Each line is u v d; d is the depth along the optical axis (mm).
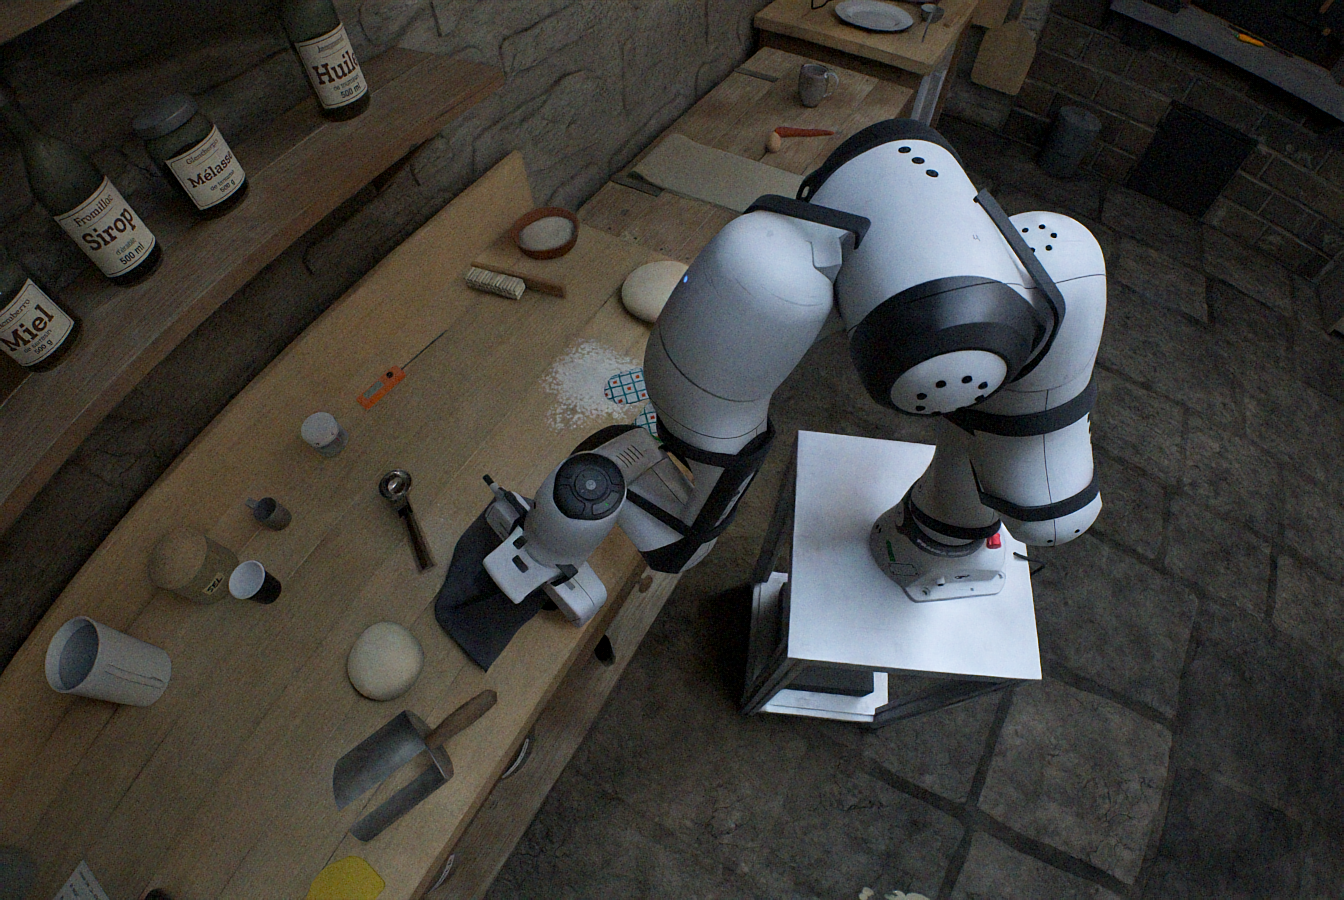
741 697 1623
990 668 807
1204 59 2140
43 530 661
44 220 521
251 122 700
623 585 934
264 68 674
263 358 900
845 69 1729
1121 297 2403
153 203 639
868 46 1671
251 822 696
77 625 684
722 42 1724
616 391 1030
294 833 693
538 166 1279
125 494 766
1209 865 1349
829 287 363
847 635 833
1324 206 2247
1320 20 1797
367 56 806
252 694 780
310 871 672
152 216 622
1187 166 2552
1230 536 1845
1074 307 350
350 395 1035
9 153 458
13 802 670
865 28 1735
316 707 775
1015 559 887
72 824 667
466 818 730
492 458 971
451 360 1073
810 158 1475
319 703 778
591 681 1448
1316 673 1594
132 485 778
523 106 1151
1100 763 1509
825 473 960
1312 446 2034
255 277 820
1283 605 1717
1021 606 850
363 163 650
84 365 506
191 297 546
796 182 1407
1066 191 2774
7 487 437
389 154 674
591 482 554
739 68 1711
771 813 1476
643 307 1076
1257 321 2373
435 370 1062
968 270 301
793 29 1742
